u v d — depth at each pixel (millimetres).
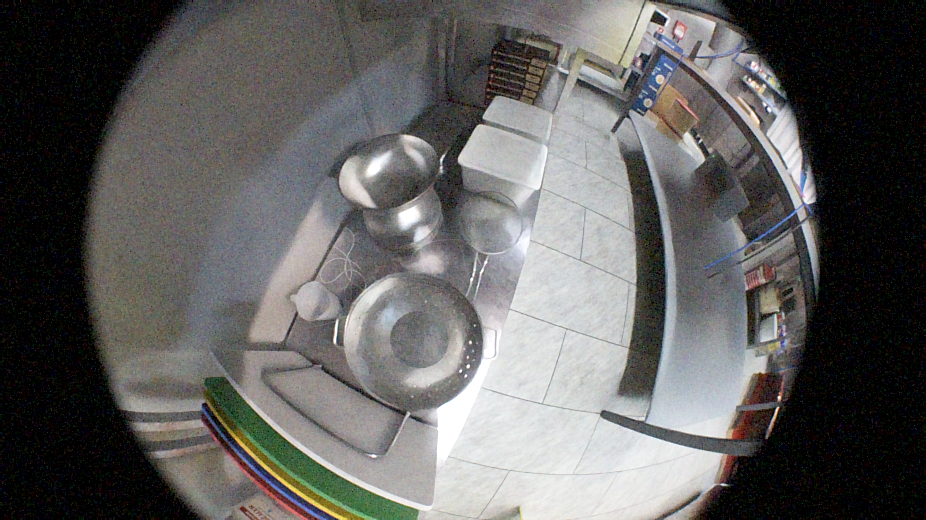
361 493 174
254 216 353
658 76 992
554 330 720
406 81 668
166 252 153
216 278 282
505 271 598
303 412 248
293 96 314
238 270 341
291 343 497
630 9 99
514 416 601
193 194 191
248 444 153
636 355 660
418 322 538
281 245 462
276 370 319
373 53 445
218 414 156
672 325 491
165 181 123
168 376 123
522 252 620
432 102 948
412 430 371
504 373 664
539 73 738
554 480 469
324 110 418
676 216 675
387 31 427
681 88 1437
